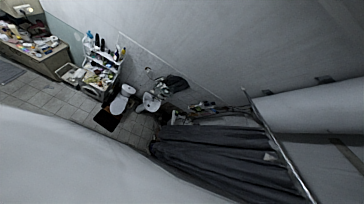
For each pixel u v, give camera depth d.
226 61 1.014
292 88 0.998
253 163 0.823
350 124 0.669
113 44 1.376
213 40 0.903
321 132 0.789
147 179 0.379
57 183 0.155
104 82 1.741
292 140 1.074
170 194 0.327
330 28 0.621
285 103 0.902
